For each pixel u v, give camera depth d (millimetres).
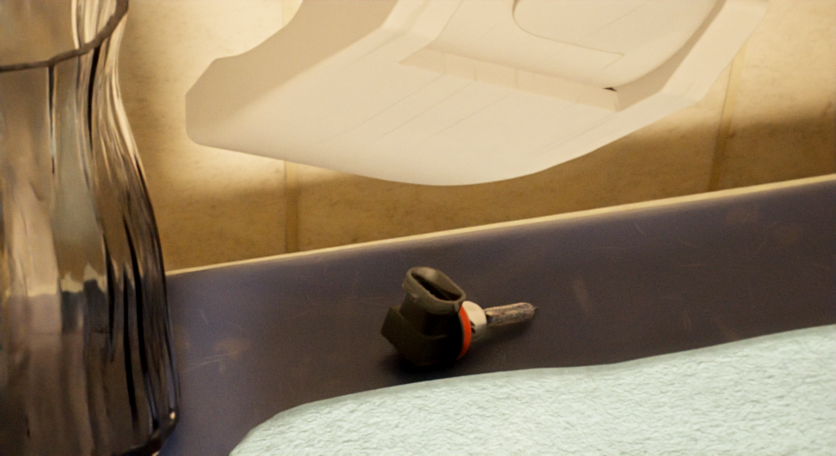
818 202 851
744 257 825
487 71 471
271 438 637
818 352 671
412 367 771
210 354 772
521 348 782
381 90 471
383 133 495
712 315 800
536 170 522
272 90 473
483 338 785
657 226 837
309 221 999
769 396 655
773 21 978
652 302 804
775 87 1012
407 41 447
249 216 986
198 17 889
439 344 757
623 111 488
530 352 781
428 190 1004
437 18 442
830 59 1007
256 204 981
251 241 999
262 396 756
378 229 1015
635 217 841
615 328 793
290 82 467
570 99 481
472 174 525
